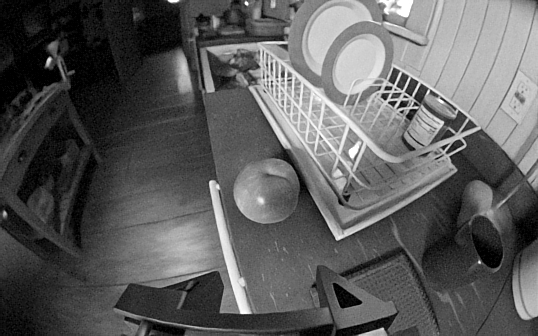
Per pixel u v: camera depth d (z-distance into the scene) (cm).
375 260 21.5
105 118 192.0
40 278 55.1
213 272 10.3
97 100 227.6
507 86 23.1
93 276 76.1
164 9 444.1
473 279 12.5
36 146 59.3
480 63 28.5
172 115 198.0
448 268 15.6
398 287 18.3
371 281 19.1
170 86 252.3
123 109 206.8
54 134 166.1
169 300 5.8
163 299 5.8
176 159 152.2
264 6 146.8
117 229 103.0
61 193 87.5
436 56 40.3
